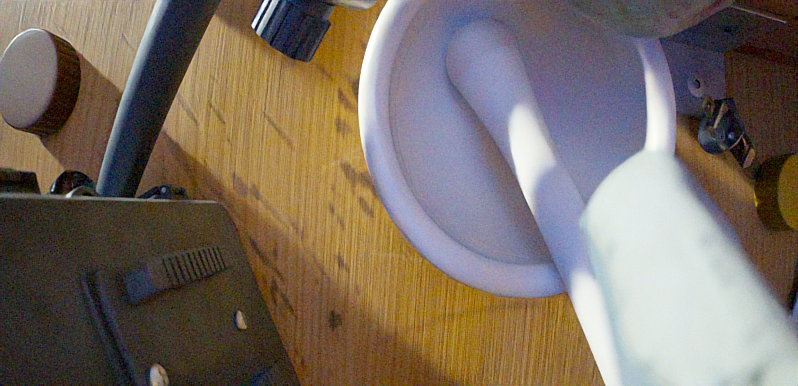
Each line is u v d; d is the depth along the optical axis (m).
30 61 0.160
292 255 0.174
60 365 0.061
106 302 0.077
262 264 0.174
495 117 0.137
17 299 0.057
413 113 0.155
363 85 0.131
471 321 0.174
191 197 0.175
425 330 0.173
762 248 0.175
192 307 0.109
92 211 0.087
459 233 0.146
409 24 0.136
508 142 0.134
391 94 0.140
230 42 0.178
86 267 0.078
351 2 0.107
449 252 0.129
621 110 0.150
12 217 0.062
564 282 0.121
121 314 0.079
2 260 0.057
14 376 0.051
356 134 0.176
